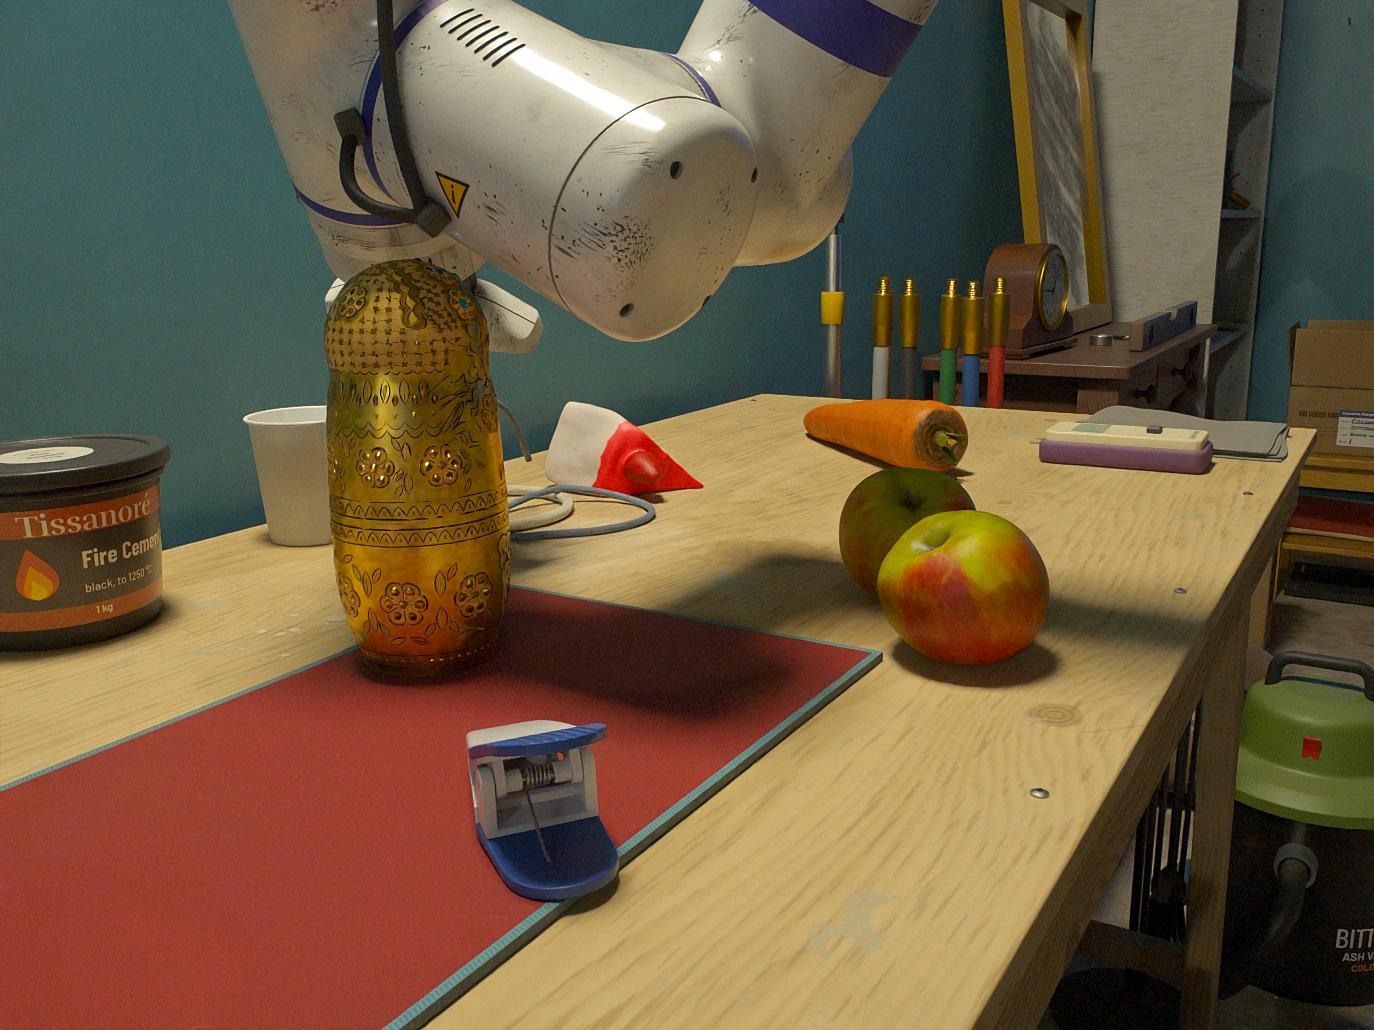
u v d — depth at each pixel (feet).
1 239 2.284
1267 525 2.632
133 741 1.507
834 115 1.824
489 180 1.487
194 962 1.045
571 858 1.181
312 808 1.322
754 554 2.373
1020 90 6.883
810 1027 0.966
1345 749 4.898
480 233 1.551
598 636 1.867
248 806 1.329
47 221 2.356
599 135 1.419
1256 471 3.070
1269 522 2.664
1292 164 10.808
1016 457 3.311
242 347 2.777
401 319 1.576
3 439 2.329
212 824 1.290
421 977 1.018
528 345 2.182
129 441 2.072
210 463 2.736
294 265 2.878
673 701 1.604
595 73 1.473
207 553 2.455
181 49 2.563
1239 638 3.683
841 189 2.030
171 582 2.252
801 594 2.108
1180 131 8.640
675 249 1.505
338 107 1.616
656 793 1.343
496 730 1.318
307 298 2.922
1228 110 8.449
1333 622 9.765
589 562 2.337
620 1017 0.983
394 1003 0.984
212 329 2.703
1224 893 4.053
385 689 1.665
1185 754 4.943
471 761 1.254
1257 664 7.803
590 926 1.112
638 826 1.269
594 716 1.559
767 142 1.803
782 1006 0.993
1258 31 10.457
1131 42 8.690
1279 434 3.487
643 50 1.695
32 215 2.330
